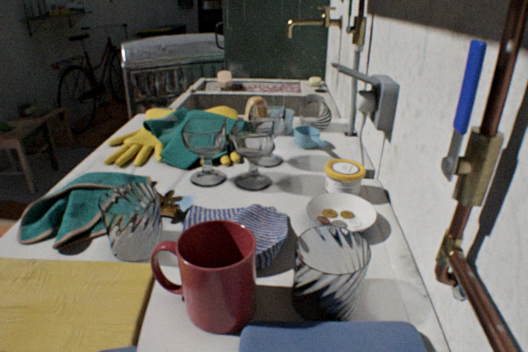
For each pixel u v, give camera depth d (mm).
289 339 332
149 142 788
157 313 382
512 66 220
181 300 400
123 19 4712
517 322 234
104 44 4265
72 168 2697
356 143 825
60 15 2937
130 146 781
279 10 1523
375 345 323
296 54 1618
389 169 610
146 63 1989
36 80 3027
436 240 400
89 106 4059
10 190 2377
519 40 211
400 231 519
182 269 330
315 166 713
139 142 780
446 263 304
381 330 339
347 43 1061
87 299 391
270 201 595
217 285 321
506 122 266
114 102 4403
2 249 467
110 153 772
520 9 201
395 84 561
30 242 480
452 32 361
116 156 736
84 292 401
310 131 825
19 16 2677
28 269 428
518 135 249
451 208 366
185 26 6022
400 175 549
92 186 559
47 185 2448
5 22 2526
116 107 4196
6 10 2516
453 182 364
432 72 423
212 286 321
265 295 409
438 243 394
